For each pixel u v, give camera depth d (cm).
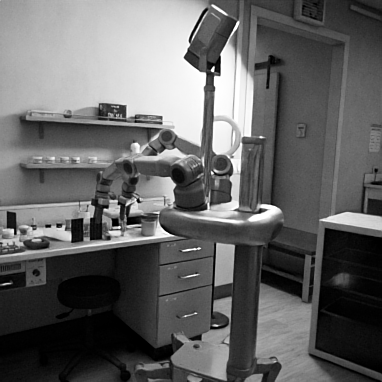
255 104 483.4
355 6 390.8
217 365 187.5
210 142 181.0
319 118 419.0
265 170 475.2
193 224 162.1
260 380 223.2
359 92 416.6
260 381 222.3
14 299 239.7
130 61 263.5
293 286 373.8
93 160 243.7
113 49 255.7
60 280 254.8
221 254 332.6
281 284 377.9
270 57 460.4
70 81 242.5
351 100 410.3
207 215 161.9
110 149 263.2
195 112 299.0
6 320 238.5
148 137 277.8
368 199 443.1
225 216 159.8
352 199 434.2
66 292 215.0
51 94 237.0
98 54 250.4
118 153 266.9
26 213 229.6
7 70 221.7
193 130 300.0
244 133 328.9
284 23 339.4
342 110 401.8
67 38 238.2
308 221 436.2
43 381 214.5
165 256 226.7
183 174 161.2
